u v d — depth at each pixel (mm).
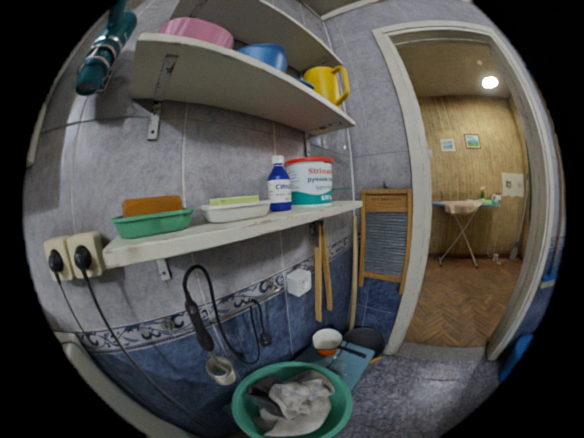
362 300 865
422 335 756
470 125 1332
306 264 574
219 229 184
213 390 257
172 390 164
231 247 366
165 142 246
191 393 201
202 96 259
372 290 822
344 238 796
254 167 410
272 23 269
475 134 1299
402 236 683
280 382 335
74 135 81
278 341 471
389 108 656
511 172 897
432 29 298
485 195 1341
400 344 741
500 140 960
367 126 755
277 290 406
